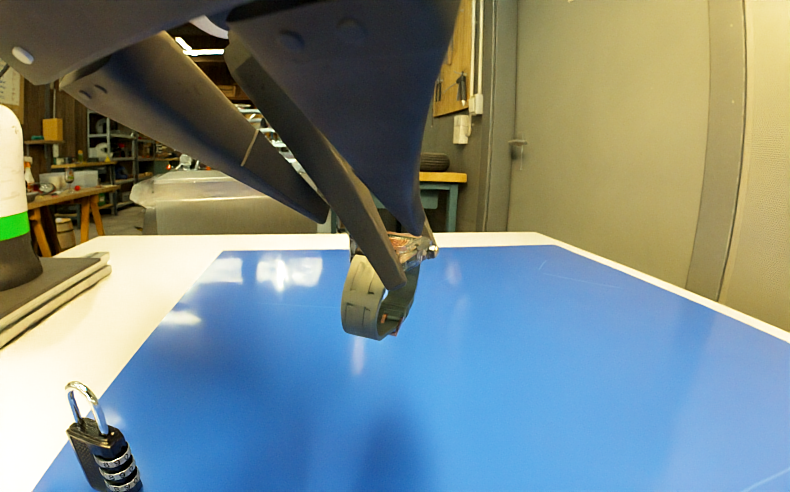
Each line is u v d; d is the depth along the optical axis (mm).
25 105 1684
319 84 67
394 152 89
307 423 273
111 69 76
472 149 1714
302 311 489
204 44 10136
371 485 215
